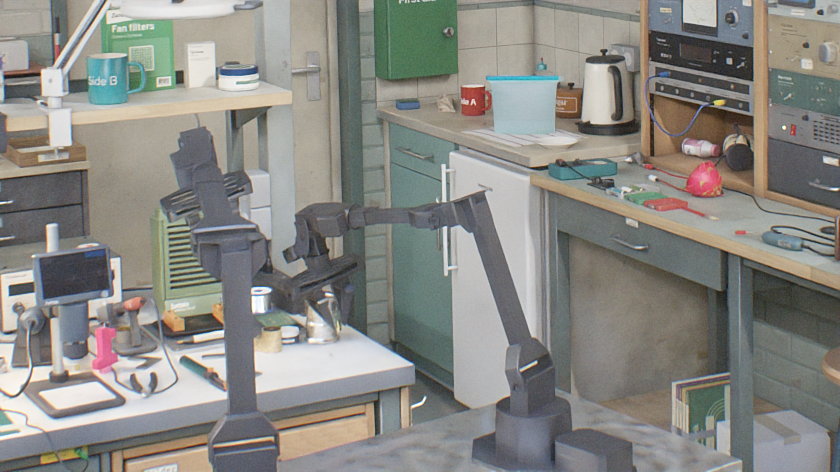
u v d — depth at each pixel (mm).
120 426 2784
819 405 4672
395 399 3052
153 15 3092
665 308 5018
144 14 3099
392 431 2972
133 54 3465
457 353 5234
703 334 5091
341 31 5591
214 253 2511
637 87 5340
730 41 4412
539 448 2791
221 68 3480
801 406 4741
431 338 5447
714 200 4299
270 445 2522
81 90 3495
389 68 5525
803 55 4157
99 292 2840
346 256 3136
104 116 3276
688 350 5070
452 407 5325
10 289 3234
